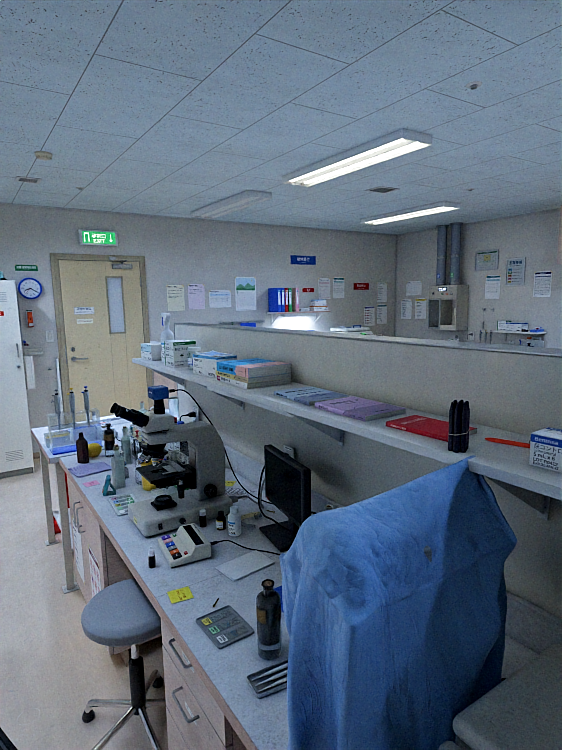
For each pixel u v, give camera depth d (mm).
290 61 1994
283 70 2071
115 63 1987
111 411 1689
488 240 6272
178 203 4835
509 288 6100
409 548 756
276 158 3355
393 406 1342
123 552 1591
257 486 2129
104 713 1916
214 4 1604
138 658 1769
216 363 1969
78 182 3929
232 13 1655
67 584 2729
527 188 4452
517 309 6040
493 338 6351
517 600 1140
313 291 6799
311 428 1800
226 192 4381
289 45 1869
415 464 1393
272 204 4969
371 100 2402
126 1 1581
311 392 1575
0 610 2572
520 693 709
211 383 1880
